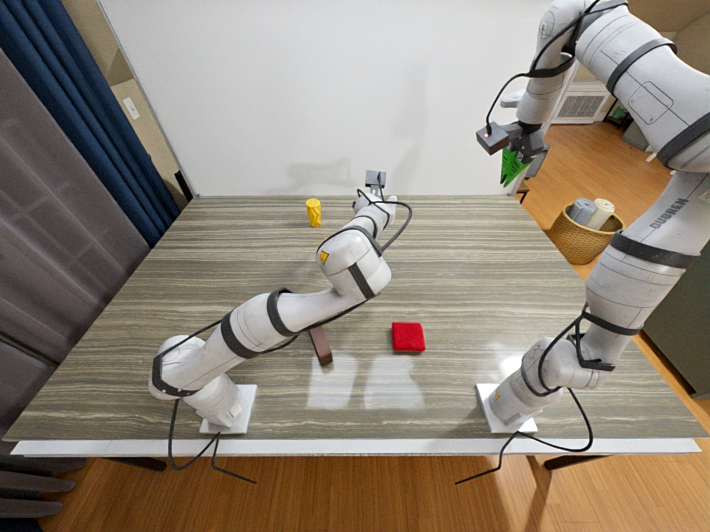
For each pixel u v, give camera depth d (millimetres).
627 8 407
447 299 1017
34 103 1051
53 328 1201
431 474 1227
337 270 377
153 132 1871
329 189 1529
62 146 1158
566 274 1107
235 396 675
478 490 1187
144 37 1046
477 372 819
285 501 1163
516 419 654
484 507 1147
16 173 999
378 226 539
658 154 341
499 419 712
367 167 1434
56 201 1123
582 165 3474
